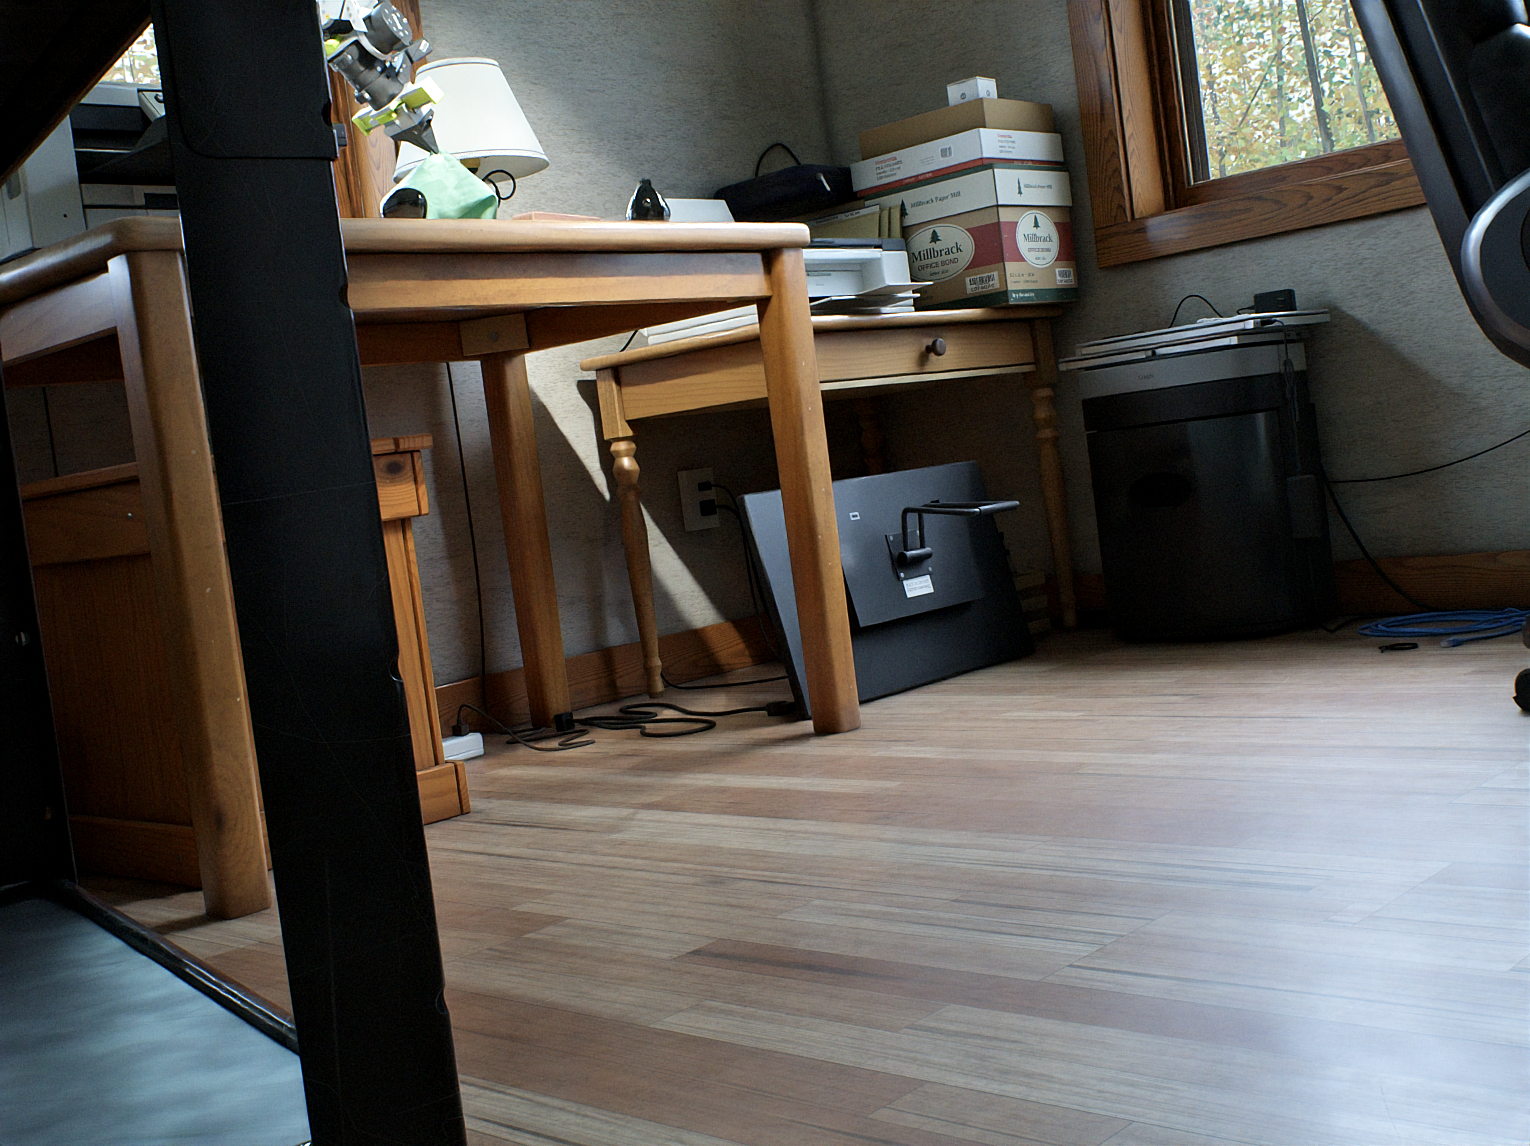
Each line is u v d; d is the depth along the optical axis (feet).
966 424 12.037
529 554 9.880
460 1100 2.008
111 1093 2.284
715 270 8.067
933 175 10.828
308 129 1.933
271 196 1.915
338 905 1.932
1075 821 5.920
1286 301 10.048
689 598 11.309
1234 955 4.273
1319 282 10.174
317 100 1.940
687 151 11.543
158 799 6.956
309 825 1.917
